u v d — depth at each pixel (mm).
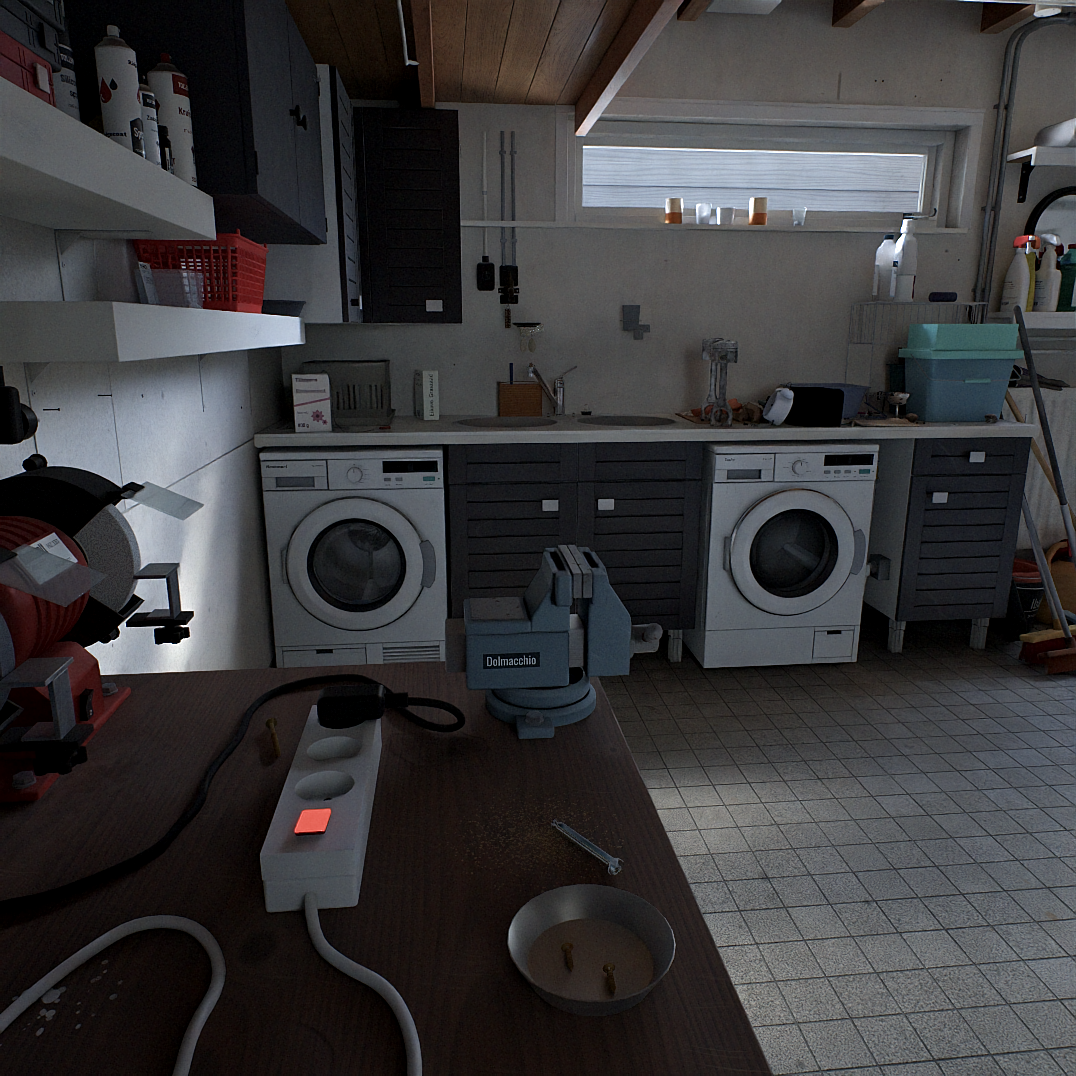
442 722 756
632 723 2735
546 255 3315
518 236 3287
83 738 585
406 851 569
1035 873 1983
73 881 538
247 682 841
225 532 2404
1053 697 2936
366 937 489
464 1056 409
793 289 3455
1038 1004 1598
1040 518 3697
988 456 3116
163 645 1864
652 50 3179
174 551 1955
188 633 837
